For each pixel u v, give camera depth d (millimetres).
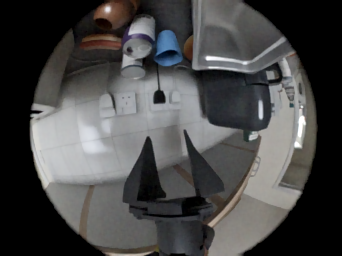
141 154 88
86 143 202
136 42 81
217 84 247
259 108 142
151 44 96
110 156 257
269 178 424
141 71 194
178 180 298
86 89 179
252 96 150
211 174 60
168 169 378
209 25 88
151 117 328
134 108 280
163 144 367
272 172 408
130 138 294
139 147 315
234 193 175
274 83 117
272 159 442
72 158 159
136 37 71
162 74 325
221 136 615
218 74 230
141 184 66
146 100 309
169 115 366
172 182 289
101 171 234
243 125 198
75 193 105
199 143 484
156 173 107
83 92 174
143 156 86
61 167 108
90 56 113
